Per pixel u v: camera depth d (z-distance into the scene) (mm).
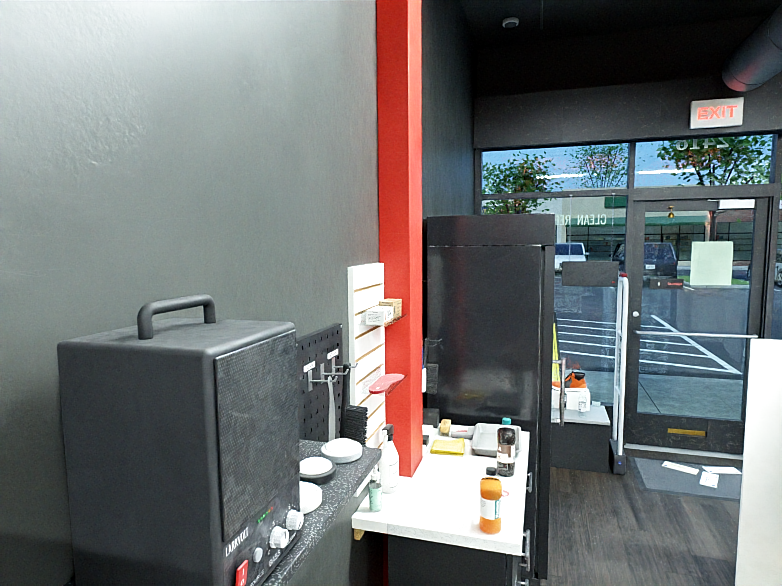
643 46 4067
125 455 566
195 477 540
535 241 2380
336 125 1482
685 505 3439
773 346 2233
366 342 1717
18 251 590
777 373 2239
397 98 1813
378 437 1868
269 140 1123
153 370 542
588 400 4124
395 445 1952
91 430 577
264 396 623
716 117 3741
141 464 560
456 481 1908
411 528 1608
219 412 536
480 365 2516
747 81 3296
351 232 1615
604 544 3007
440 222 2502
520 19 3857
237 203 1010
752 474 2308
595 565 2813
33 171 605
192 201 881
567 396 4166
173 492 551
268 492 637
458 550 1569
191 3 868
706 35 3935
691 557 2876
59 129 637
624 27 4020
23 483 601
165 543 562
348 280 1592
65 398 583
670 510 3379
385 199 1864
